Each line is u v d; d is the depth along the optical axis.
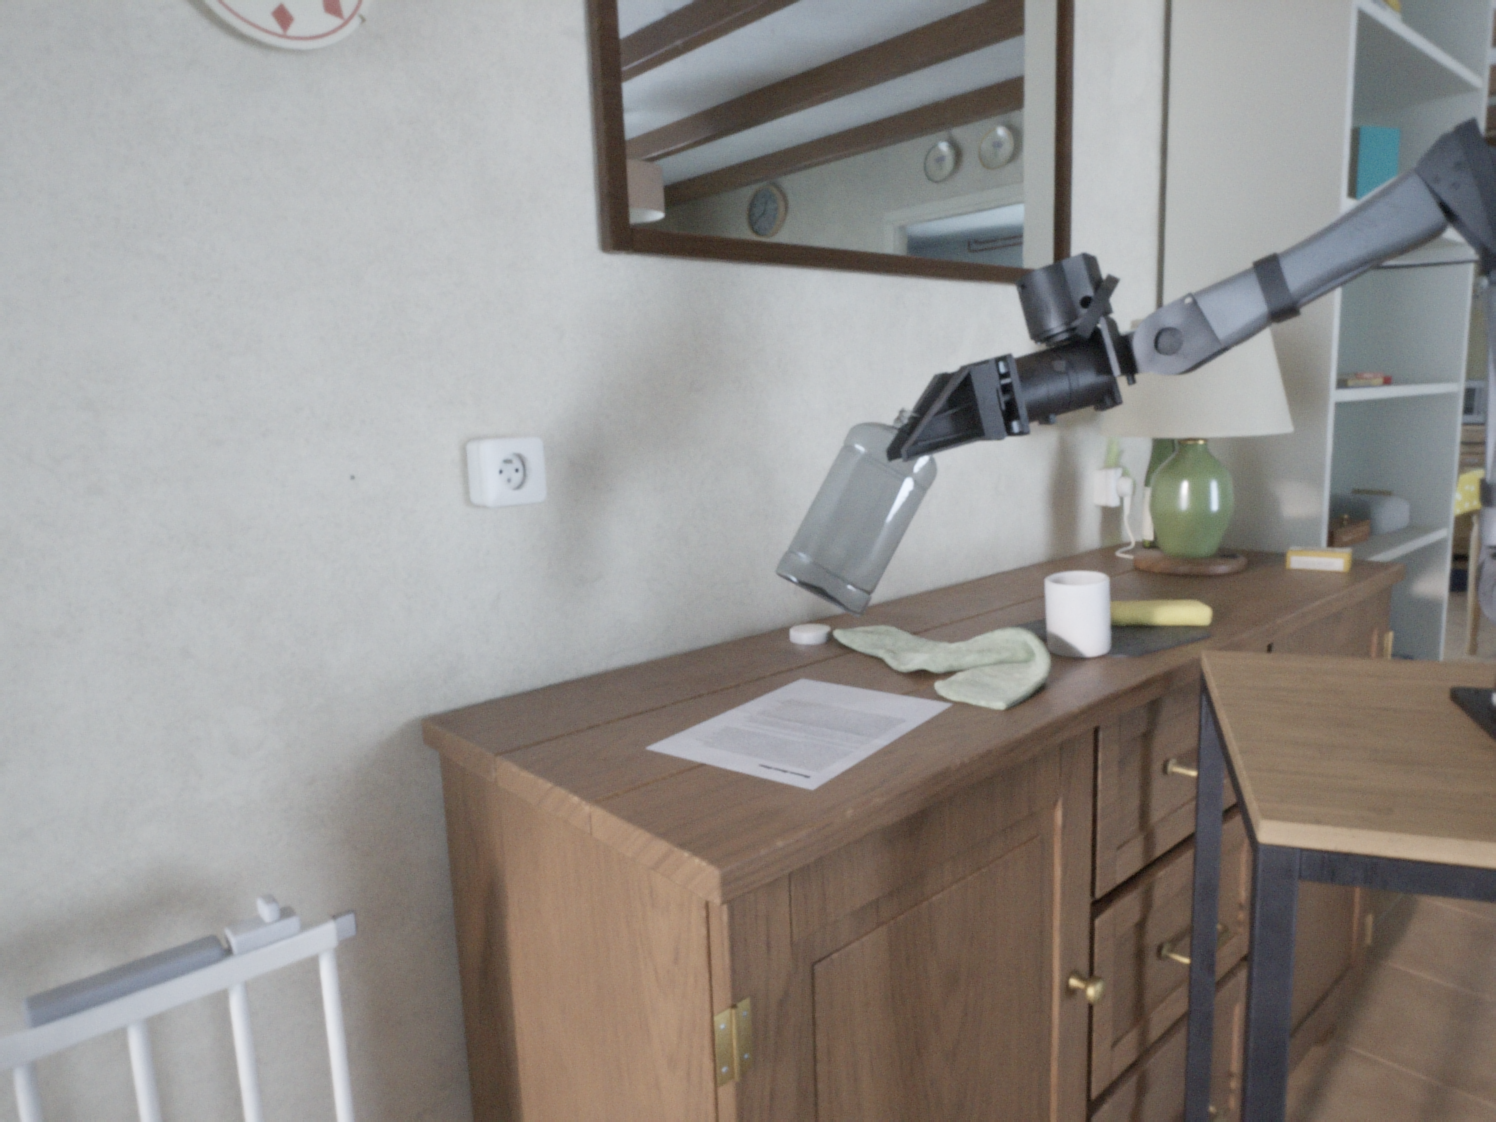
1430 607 2.388
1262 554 1.729
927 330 1.481
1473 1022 1.782
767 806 0.743
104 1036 0.841
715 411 1.223
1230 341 0.813
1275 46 1.721
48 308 0.767
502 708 1.012
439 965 1.044
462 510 1.012
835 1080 0.776
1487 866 0.593
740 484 1.262
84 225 0.778
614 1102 0.824
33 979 0.803
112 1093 0.850
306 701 0.927
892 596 1.486
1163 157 1.904
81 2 0.763
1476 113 2.194
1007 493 1.662
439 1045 1.054
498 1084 1.004
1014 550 1.693
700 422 1.209
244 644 0.886
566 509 1.094
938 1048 0.867
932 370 1.498
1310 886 1.489
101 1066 0.842
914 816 0.805
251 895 0.910
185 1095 0.889
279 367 0.883
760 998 0.704
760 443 1.278
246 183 0.851
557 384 1.072
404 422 0.963
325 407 0.913
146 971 0.714
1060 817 0.964
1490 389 0.733
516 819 0.890
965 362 1.550
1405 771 0.702
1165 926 1.166
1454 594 5.212
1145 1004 1.150
